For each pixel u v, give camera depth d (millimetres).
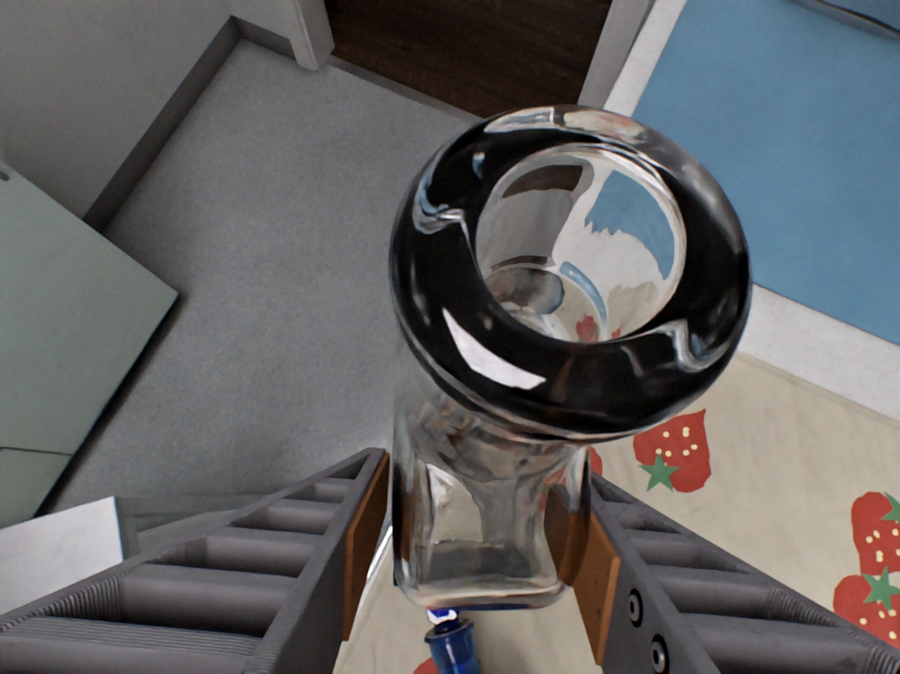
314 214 1484
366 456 101
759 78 520
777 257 474
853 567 413
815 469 431
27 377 1006
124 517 604
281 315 1412
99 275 1058
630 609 63
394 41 1626
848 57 526
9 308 908
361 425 1342
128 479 1308
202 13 1453
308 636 54
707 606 65
